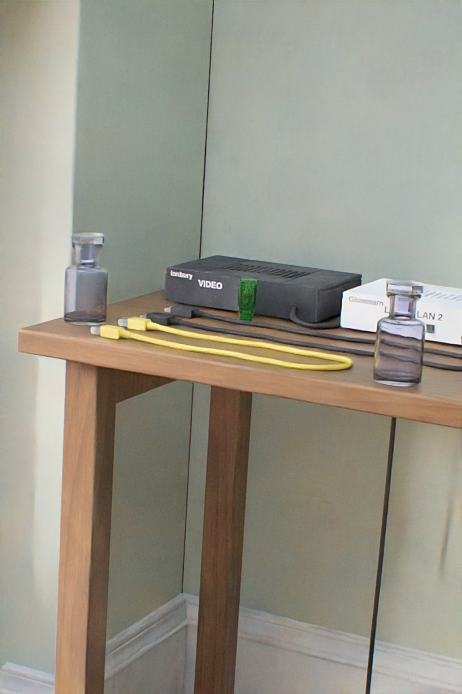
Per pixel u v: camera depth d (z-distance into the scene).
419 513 2.153
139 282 2.088
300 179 2.151
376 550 2.193
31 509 2.011
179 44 2.092
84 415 1.731
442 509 2.136
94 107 1.917
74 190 1.903
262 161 2.173
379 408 1.522
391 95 2.070
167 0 2.045
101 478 1.755
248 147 2.179
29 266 1.948
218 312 1.863
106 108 1.944
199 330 1.750
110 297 2.023
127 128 1.999
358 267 2.133
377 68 2.072
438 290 1.838
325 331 1.786
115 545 2.136
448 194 2.057
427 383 1.552
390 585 2.192
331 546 2.225
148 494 2.204
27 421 1.990
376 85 2.077
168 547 2.287
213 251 2.232
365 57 2.077
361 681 2.214
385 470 2.166
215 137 2.200
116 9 1.931
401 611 2.191
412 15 2.038
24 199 1.935
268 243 2.190
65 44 1.870
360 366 1.612
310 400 1.555
